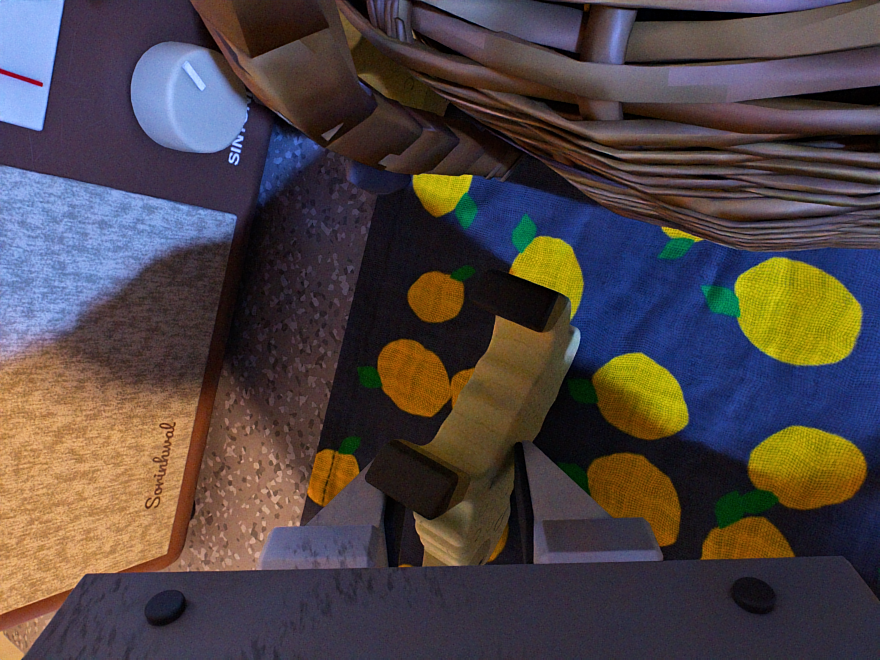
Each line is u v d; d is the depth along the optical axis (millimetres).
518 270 187
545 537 117
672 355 167
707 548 162
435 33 61
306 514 224
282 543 119
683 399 165
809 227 91
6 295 159
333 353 220
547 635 91
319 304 223
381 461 134
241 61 50
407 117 79
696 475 164
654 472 169
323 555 116
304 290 226
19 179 154
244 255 227
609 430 174
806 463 152
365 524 128
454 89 67
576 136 65
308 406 225
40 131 156
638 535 116
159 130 174
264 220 235
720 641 89
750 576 99
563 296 144
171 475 223
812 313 152
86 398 186
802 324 152
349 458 215
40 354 171
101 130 169
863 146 54
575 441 179
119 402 196
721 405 161
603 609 95
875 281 146
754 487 157
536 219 184
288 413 229
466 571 104
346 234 217
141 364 200
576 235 179
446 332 198
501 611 96
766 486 156
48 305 169
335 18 52
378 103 69
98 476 197
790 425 154
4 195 152
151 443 212
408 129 78
